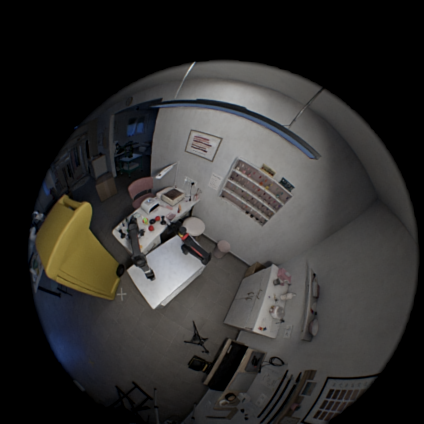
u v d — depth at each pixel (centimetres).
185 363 111.0
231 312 156.6
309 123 26.6
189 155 101.0
